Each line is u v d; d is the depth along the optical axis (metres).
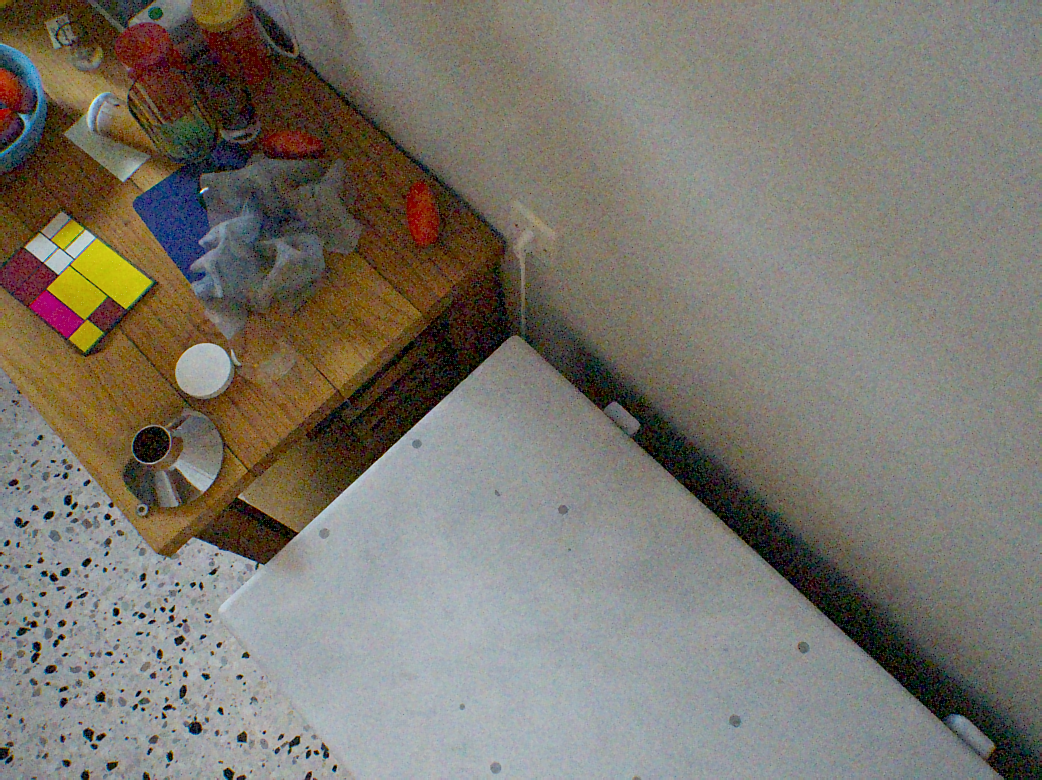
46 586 1.897
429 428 1.071
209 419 1.050
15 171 1.191
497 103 0.861
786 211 0.628
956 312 0.567
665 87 0.631
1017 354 0.552
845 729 0.936
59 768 1.776
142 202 1.159
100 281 1.123
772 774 0.926
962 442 0.671
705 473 1.209
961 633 0.937
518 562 1.013
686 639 0.975
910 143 0.493
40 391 1.084
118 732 1.792
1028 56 0.401
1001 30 0.402
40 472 1.981
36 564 1.914
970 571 0.817
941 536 0.810
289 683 0.984
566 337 1.242
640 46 0.618
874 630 1.146
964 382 0.615
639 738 0.945
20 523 1.946
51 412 1.074
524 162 0.914
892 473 0.794
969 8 0.406
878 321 0.640
